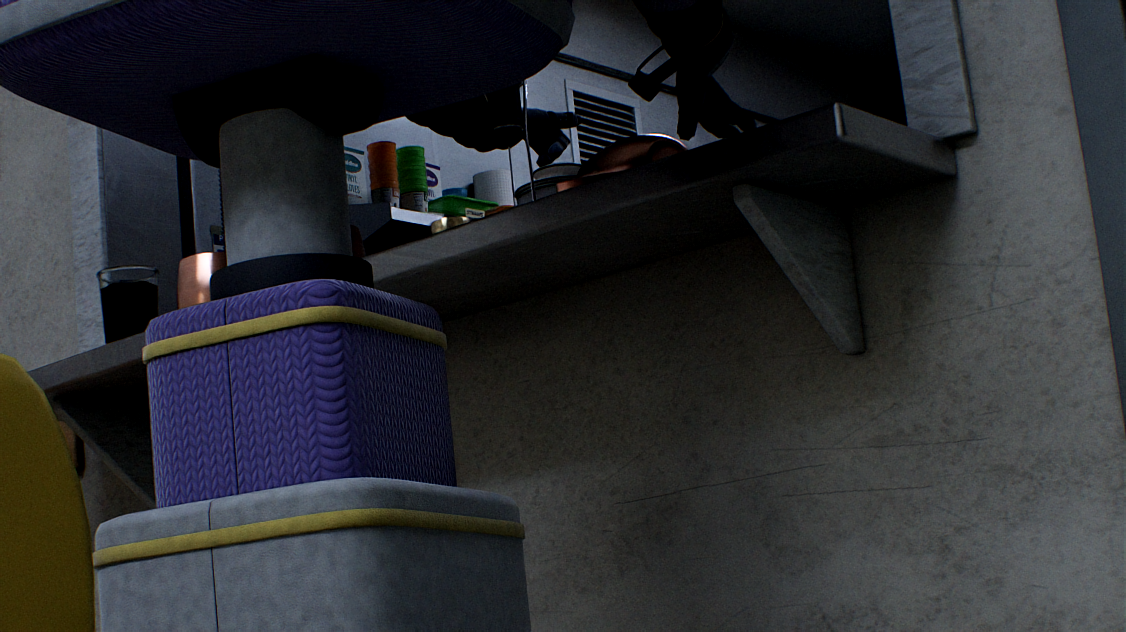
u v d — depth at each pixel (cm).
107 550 145.4
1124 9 164.4
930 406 176.0
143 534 143.8
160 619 142.4
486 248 185.9
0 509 40.5
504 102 199.5
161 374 149.5
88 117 161.3
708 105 190.6
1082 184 167.0
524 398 208.1
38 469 41.1
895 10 178.9
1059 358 167.7
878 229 180.6
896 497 177.8
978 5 174.7
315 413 142.8
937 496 175.0
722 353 191.6
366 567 136.4
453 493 146.5
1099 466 164.6
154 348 149.9
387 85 159.7
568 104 574.0
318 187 153.2
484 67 158.5
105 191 258.3
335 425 142.6
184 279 230.8
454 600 143.7
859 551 180.0
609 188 176.3
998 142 172.7
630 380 198.9
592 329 202.5
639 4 174.1
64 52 149.3
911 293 177.9
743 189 170.8
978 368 173.0
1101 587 163.8
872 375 180.2
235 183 153.7
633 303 199.2
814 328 184.7
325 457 142.2
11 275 272.5
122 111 159.7
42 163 269.2
